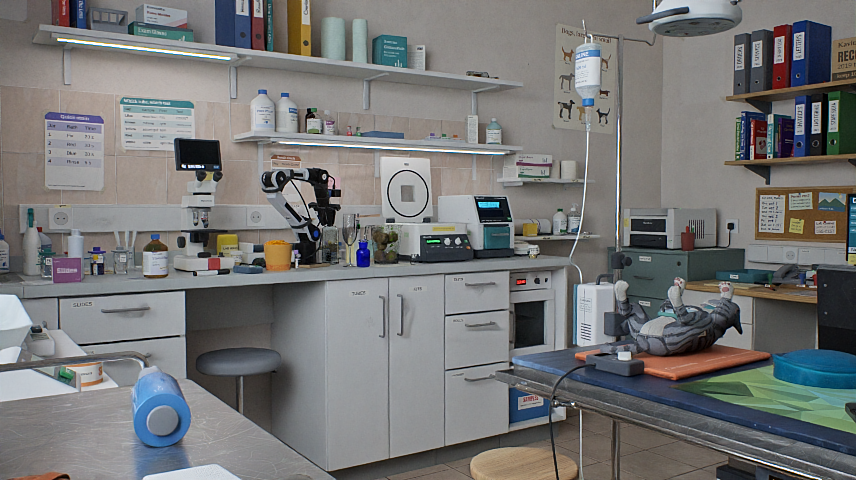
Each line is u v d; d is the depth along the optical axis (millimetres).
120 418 801
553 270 3658
